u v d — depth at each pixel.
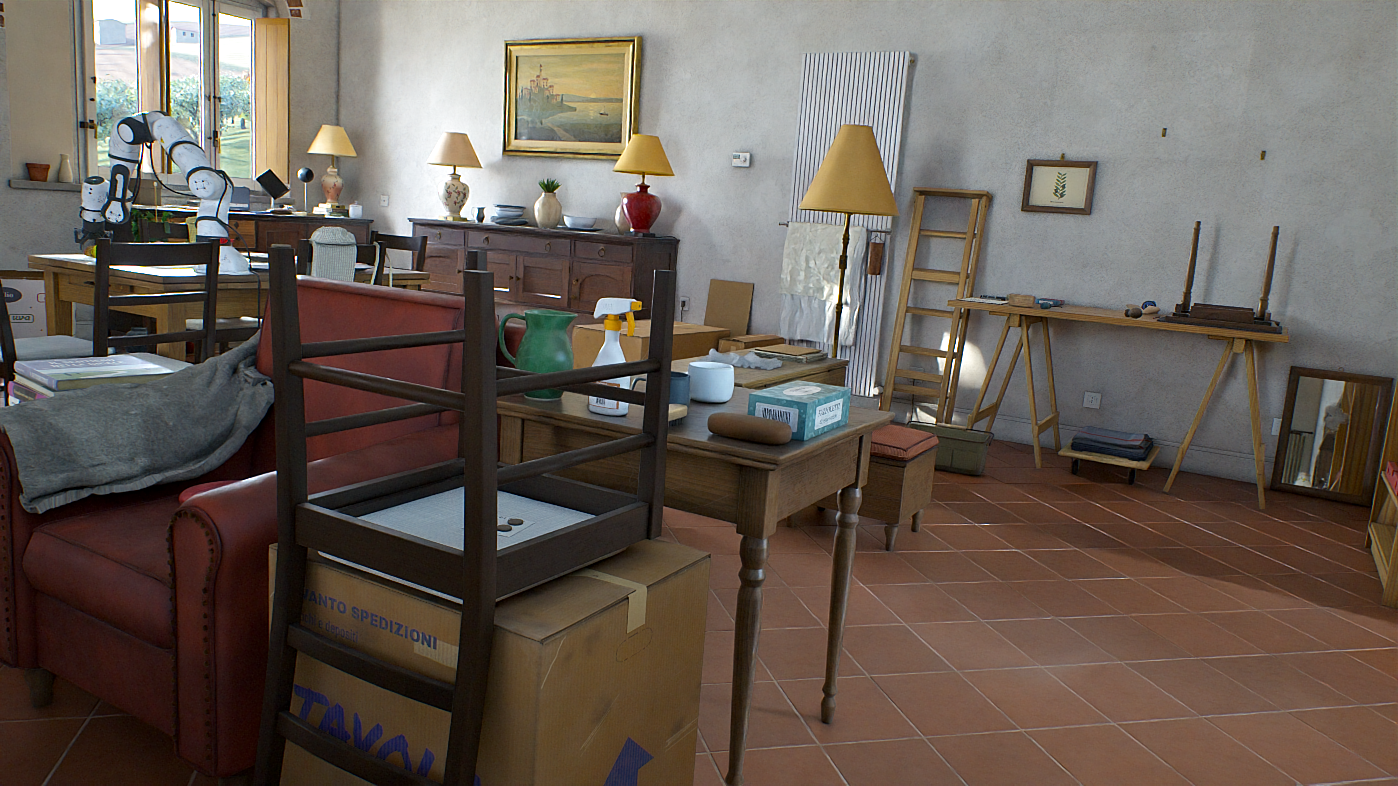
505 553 1.313
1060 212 5.302
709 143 6.356
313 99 7.832
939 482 4.520
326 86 7.918
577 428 1.859
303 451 1.449
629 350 4.966
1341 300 4.724
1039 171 5.341
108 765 1.869
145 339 3.252
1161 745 2.245
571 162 6.924
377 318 2.156
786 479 1.793
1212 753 2.226
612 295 6.277
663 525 3.584
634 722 1.518
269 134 7.566
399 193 7.801
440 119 7.498
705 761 2.039
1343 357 4.745
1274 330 4.310
